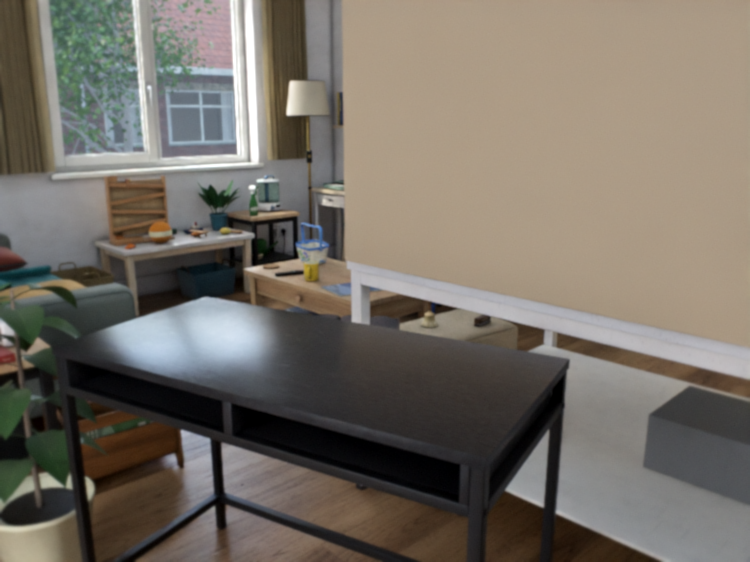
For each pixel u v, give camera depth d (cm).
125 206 457.2
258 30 525.8
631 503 185.7
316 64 569.3
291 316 178.2
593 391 262.6
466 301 187.2
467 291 185.0
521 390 129.4
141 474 246.7
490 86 167.5
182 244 455.2
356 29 196.7
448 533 211.5
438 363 143.8
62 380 156.3
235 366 142.2
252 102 538.9
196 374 137.7
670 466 198.8
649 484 195.3
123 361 145.1
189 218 514.4
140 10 470.5
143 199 464.6
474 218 178.2
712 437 188.3
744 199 130.5
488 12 164.1
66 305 260.7
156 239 449.8
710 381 333.3
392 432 112.2
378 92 194.9
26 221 434.9
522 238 168.6
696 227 137.9
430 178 186.6
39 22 428.8
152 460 257.0
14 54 400.9
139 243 456.8
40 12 427.2
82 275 415.3
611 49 144.0
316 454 124.2
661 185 141.6
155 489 236.7
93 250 468.3
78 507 164.6
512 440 125.1
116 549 203.2
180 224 510.2
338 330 166.3
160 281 505.3
